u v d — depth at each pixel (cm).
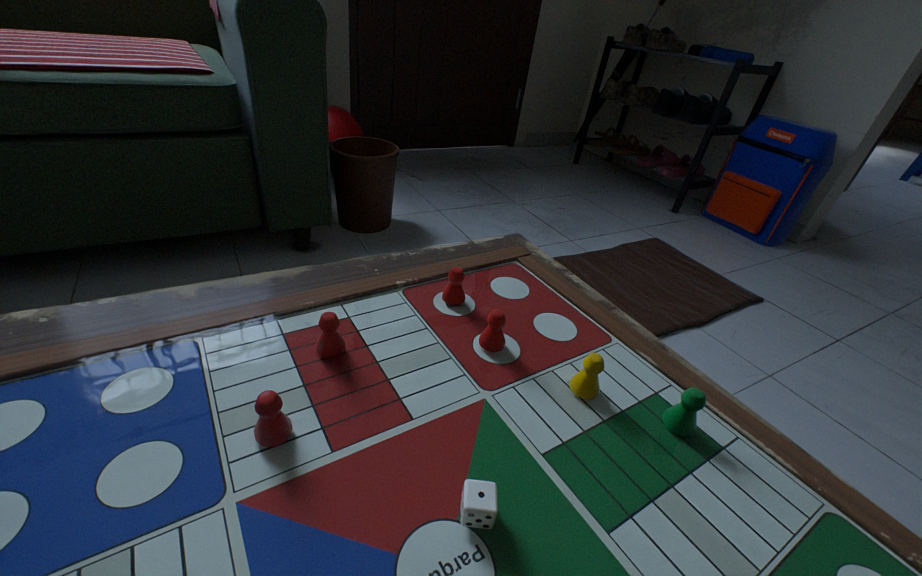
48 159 79.7
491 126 216.2
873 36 133.1
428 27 177.0
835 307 123.9
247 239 119.0
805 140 139.4
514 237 43.6
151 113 82.8
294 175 99.8
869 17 133.1
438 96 195.9
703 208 173.7
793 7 148.9
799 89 151.8
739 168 158.1
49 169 80.6
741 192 155.6
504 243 42.2
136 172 87.4
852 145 142.2
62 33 103.1
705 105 157.7
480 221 145.9
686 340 102.7
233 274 104.5
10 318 26.5
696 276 128.9
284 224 105.1
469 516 17.0
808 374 97.1
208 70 87.9
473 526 17.4
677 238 152.4
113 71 80.5
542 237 140.9
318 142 98.3
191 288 30.9
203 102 85.8
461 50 189.4
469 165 194.7
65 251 104.7
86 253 105.0
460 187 170.4
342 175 119.6
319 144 98.7
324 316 23.8
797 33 149.3
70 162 81.5
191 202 95.3
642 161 178.6
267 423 19.2
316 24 85.7
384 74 179.4
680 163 179.5
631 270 127.5
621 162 221.3
